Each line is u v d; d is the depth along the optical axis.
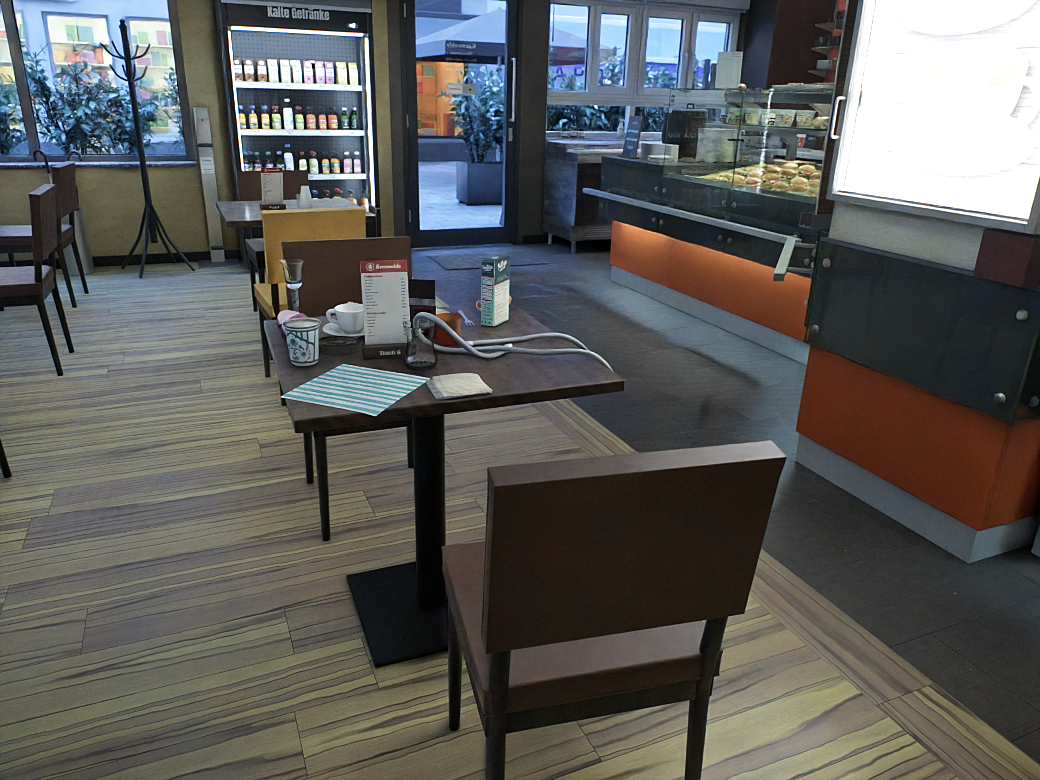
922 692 1.822
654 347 4.317
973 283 2.196
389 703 1.746
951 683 1.853
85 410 3.272
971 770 1.610
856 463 2.692
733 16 7.396
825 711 1.757
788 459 3.001
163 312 4.726
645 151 5.339
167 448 2.948
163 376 3.680
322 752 1.611
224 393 3.496
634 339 4.452
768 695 1.800
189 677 1.806
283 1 5.256
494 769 1.224
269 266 3.126
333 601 2.090
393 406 1.475
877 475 2.612
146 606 2.048
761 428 3.281
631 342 4.395
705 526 1.083
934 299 2.319
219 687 1.778
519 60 6.639
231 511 2.521
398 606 2.058
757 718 1.732
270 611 2.043
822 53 7.401
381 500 2.615
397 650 1.895
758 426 3.300
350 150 6.212
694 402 3.544
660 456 1.040
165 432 3.084
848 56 2.488
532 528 1.007
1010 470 2.242
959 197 2.157
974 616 2.101
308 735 1.652
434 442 1.879
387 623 1.991
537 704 1.203
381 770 1.572
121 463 2.820
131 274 5.659
